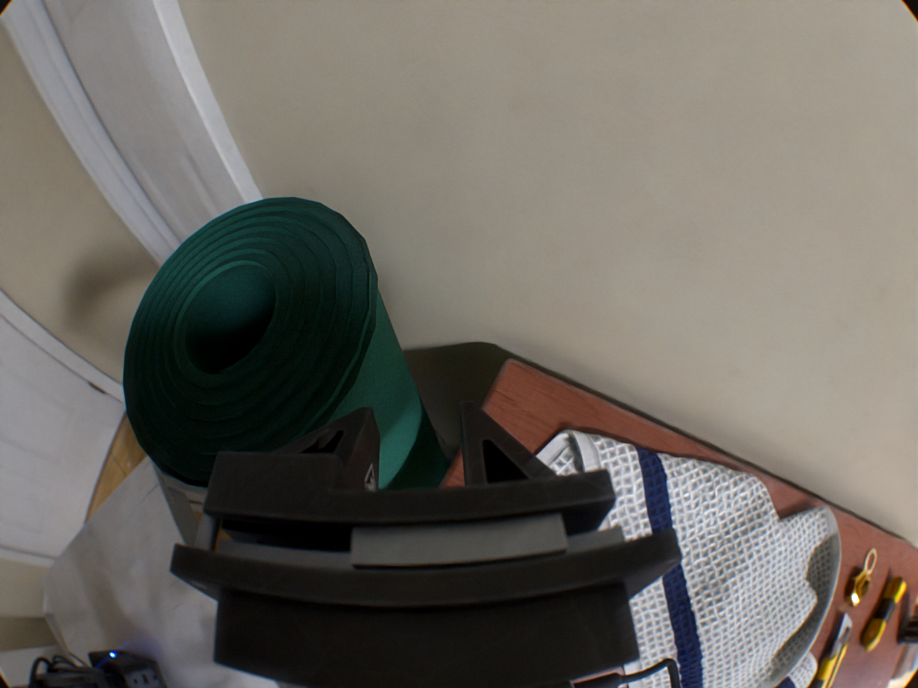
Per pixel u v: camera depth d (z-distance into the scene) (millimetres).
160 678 192
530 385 276
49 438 715
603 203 154
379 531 68
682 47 76
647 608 195
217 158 238
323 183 240
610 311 214
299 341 168
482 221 205
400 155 187
